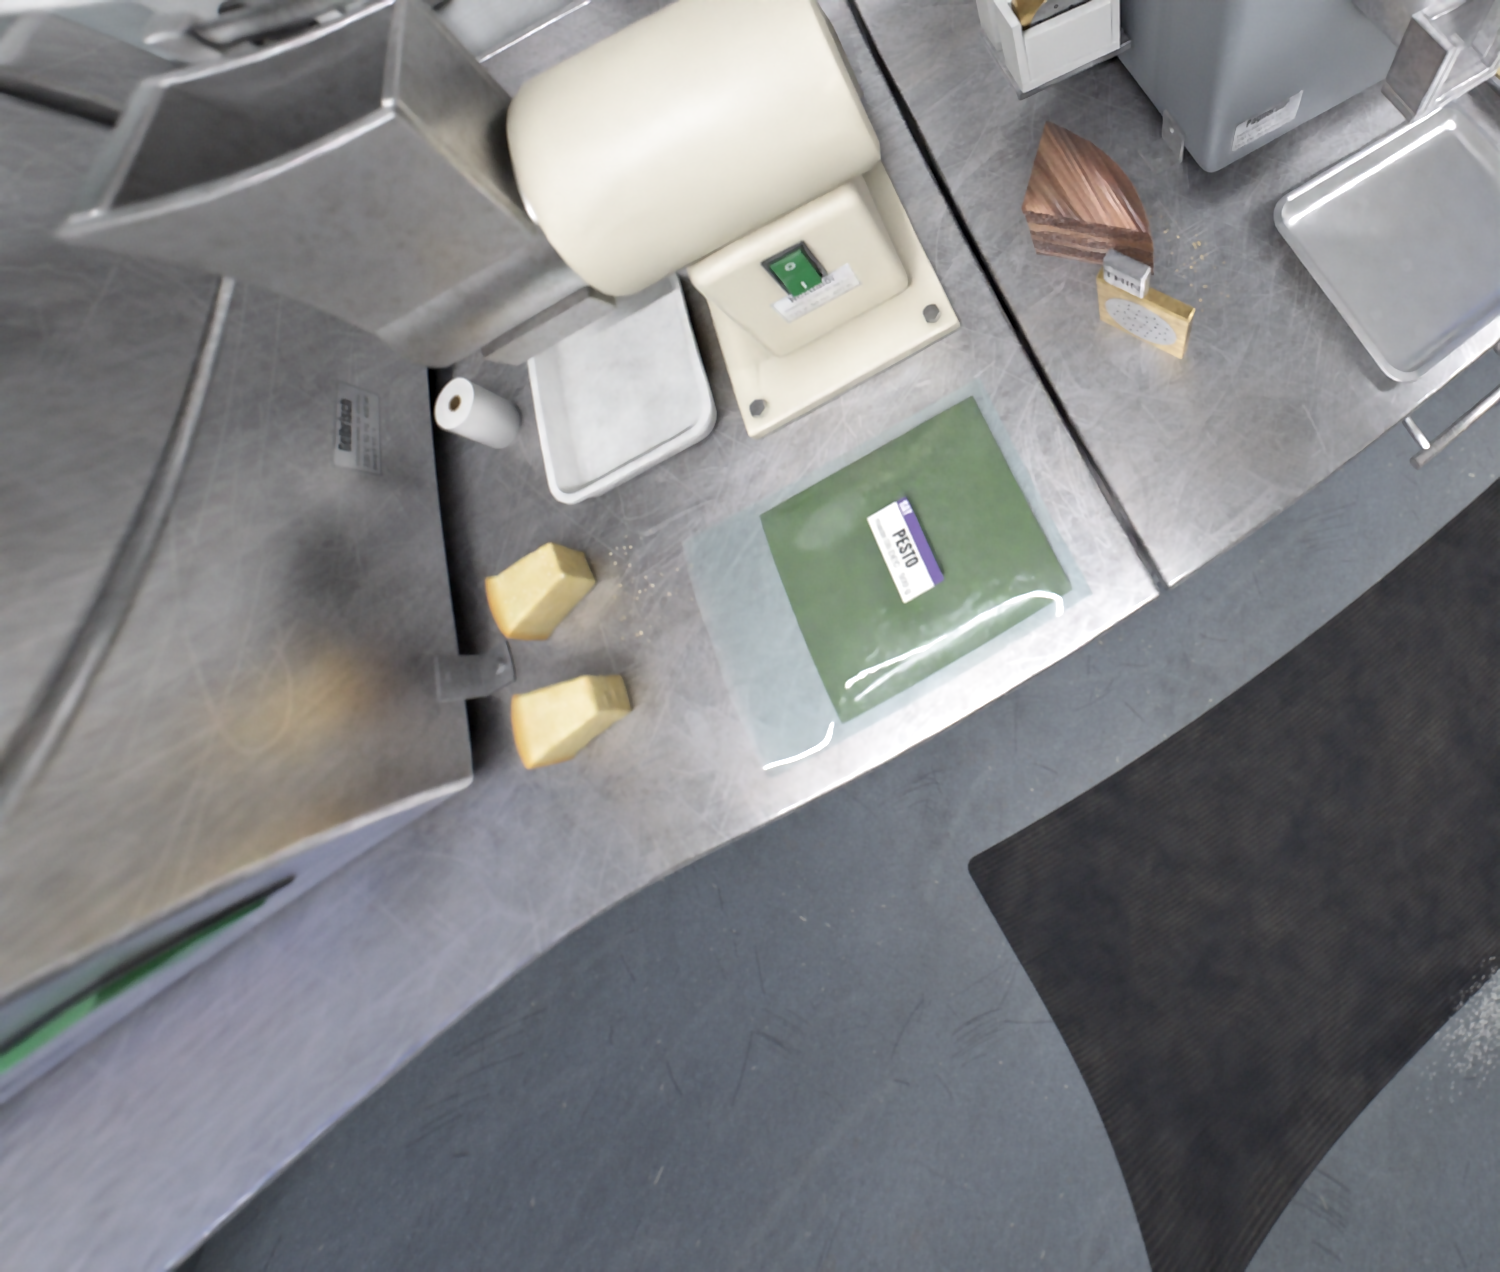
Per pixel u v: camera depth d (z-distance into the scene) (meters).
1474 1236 0.780
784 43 0.349
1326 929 0.965
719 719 0.403
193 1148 0.303
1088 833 1.046
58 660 0.254
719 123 0.341
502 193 0.300
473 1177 0.794
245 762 0.276
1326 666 1.193
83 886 0.242
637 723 0.394
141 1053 0.317
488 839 0.349
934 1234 0.767
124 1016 0.322
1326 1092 0.840
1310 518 1.327
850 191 0.436
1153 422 0.520
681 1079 0.825
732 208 0.366
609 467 0.477
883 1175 0.788
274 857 0.273
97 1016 0.289
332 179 0.230
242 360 0.339
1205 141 0.568
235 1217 0.800
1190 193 0.616
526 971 0.874
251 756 0.278
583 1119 0.809
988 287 0.568
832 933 0.933
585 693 0.366
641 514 0.466
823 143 0.374
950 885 0.991
